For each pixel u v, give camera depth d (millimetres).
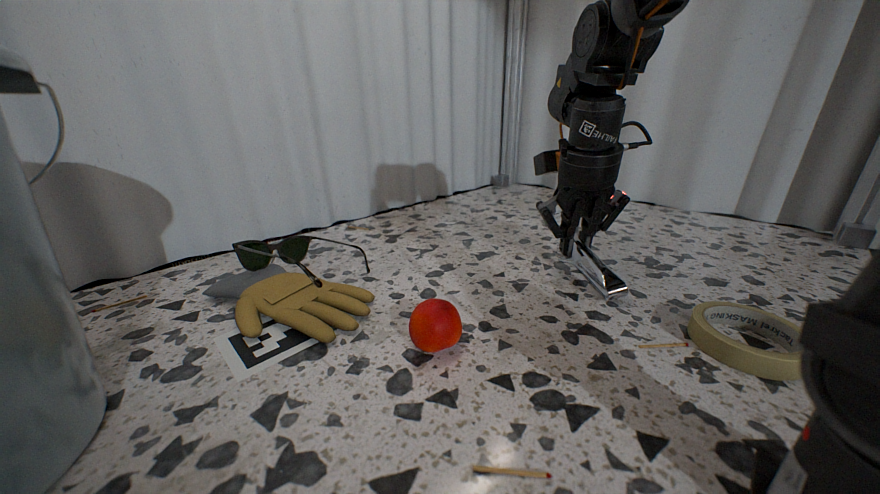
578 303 420
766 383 294
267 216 642
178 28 474
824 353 148
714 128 723
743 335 357
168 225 541
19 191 202
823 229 655
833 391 147
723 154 733
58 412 214
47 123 415
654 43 332
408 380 302
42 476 205
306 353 338
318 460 234
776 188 685
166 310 416
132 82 468
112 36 444
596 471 224
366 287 465
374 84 726
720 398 280
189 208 549
